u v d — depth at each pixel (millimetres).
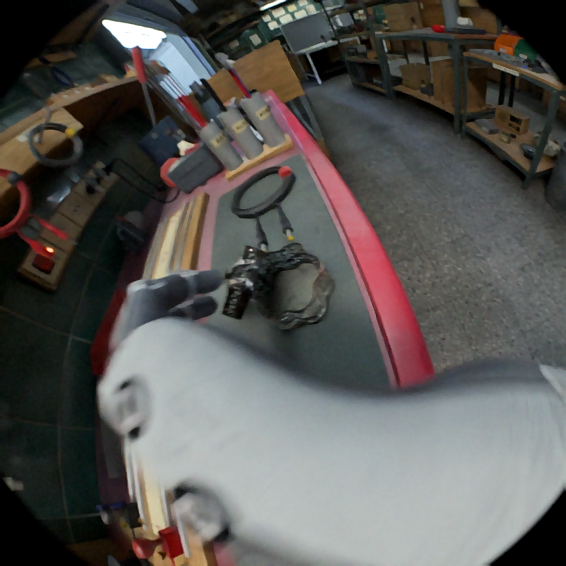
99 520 142
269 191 272
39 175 247
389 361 128
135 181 592
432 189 1060
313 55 3462
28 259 215
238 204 294
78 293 341
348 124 1794
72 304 320
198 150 345
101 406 269
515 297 625
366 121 1693
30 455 110
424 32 620
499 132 790
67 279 319
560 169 406
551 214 584
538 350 481
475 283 759
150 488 139
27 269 211
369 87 1956
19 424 121
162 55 4292
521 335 556
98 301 389
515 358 539
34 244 127
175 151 485
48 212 281
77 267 350
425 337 793
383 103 1755
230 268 237
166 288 66
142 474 152
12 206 186
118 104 404
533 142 598
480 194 884
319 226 204
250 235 247
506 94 989
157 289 59
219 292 229
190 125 794
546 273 551
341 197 212
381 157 1369
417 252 965
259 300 182
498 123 803
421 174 1141
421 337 127
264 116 263
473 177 942
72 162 176
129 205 550
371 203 1227
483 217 836
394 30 890
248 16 2326
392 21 802
